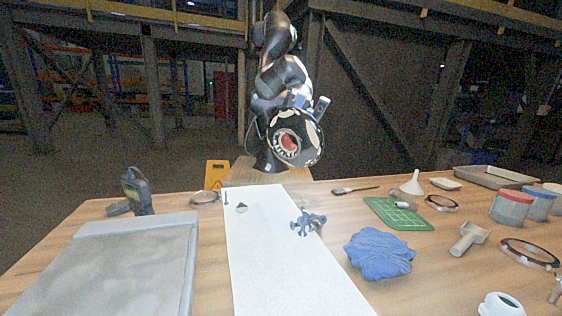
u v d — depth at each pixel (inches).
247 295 13.35
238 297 13.19
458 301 13.88
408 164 123.31
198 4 617.84
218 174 79.20
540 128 185.46
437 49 103.64
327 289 14.08
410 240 19.68
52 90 396.31
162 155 148.82
